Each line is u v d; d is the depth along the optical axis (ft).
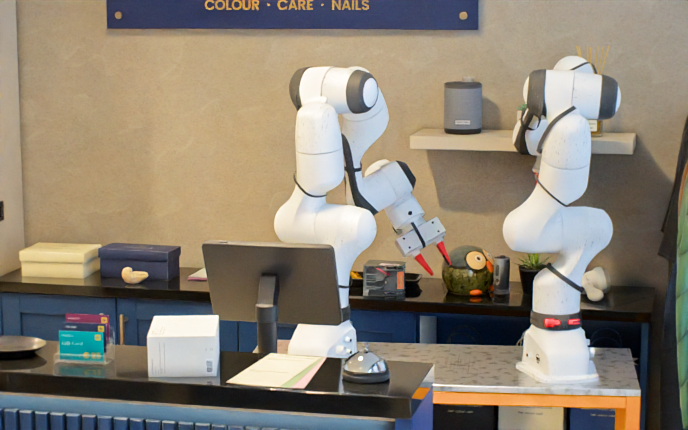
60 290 14.295
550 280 11.662
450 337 13.806
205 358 8.881
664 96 13.747
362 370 8.721
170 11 14.580
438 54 14.166
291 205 11.891
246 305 9.888
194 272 14.806
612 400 11.298
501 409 13.927
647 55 13.720
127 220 15.181
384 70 14.312
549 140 11.261
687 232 10.715
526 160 14.144
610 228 11.657
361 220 11.708
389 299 13.584
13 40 14.998
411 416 8.496
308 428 8.839
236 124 14.743
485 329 14.439
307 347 11.765
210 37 14.654
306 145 11.628
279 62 14.537
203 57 14.705
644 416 13.235
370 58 14.323
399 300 13.542
